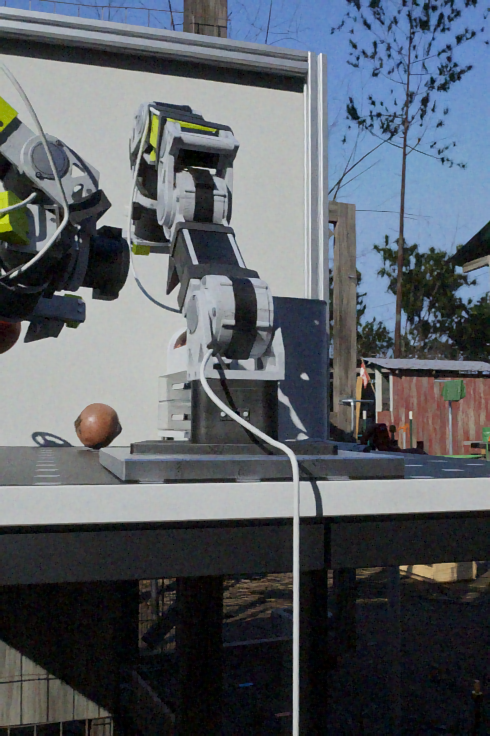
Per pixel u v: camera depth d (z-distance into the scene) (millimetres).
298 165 1435
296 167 1433
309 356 1024
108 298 724
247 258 1391
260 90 1425
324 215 1398
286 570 558
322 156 1407
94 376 1296
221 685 1517
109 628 1481
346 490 566
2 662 1420
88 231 680
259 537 554
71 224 663
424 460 865
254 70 1418
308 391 1020
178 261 769
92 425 1127
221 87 1403
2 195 634
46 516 503
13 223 627
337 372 2793
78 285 695
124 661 2389
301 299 1026
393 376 14598
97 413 1135
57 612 1456
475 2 25391
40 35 1286
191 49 1350
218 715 1510
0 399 1249
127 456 570
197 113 954
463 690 2503
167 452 612
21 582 505
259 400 640
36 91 1305
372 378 21232
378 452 1100
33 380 1267
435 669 2719
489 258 2344
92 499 512
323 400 1032
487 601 3766
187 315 695
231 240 779
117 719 2243
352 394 2807
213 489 537
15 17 1270
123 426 1303
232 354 670
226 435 637
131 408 1310
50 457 888
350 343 2820
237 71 1414
